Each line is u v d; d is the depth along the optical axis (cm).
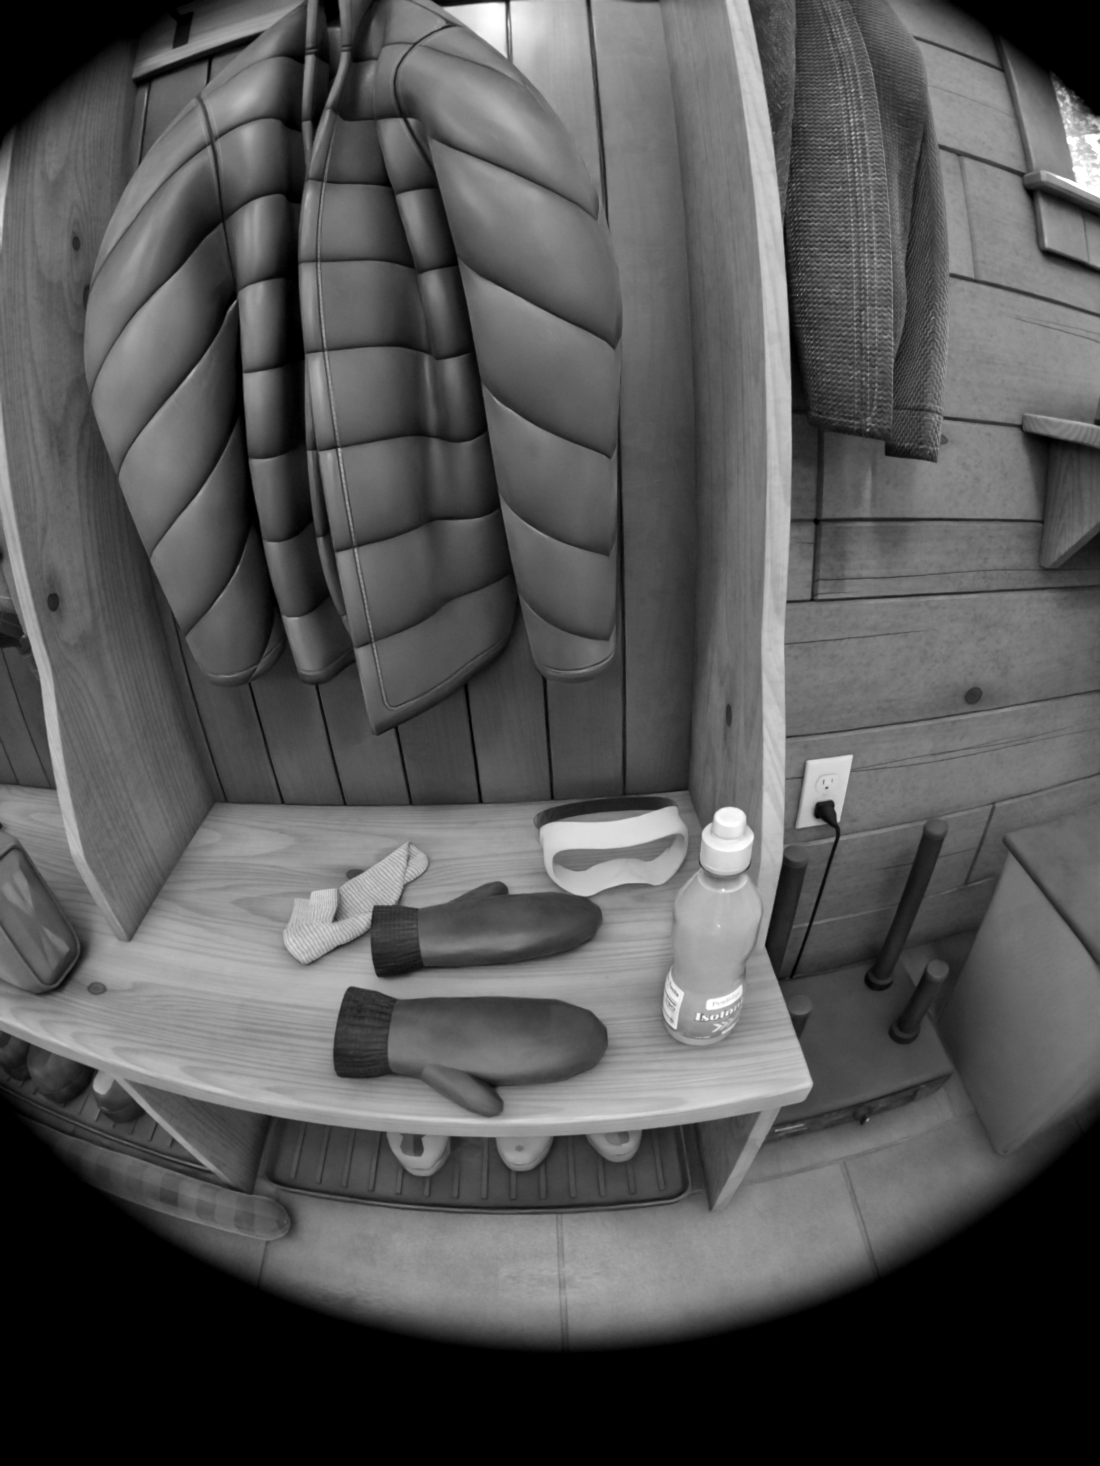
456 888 66.8
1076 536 65.4
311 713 76.6
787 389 43.6
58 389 48.8
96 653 57.4
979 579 74.9
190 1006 47.7
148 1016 45.3
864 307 48.1
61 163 39.2
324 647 62.3
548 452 47.1
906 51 37.2
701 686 72.4
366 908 63.0
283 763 79.1
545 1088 42.7
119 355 43.4
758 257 40.4
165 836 66.8
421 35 35.4
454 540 61.1
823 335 52.1
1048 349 63.9
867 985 85.3
